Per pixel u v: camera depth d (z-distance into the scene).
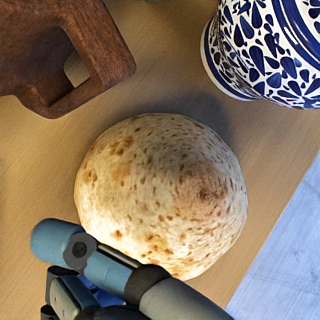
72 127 0.476
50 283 0.251
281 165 0.549
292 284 1.561
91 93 0.324
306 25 0.402
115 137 0.414
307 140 0.565
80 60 0.486
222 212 0.406
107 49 0.310
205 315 0.207
